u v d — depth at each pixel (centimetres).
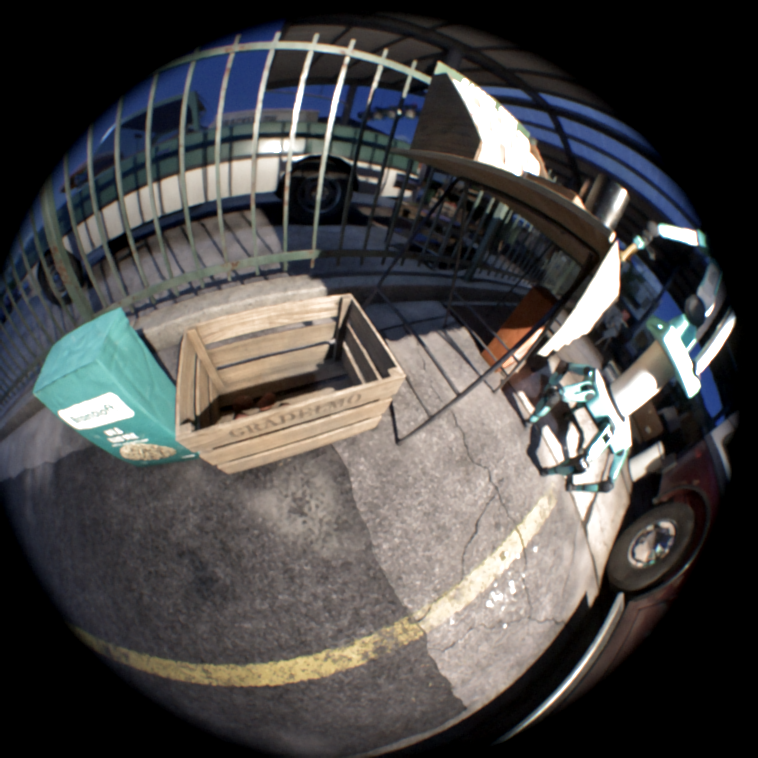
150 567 29.0
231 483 53.3
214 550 40.8
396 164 144.4
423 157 32.5
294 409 39.9
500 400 92.1
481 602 41.7
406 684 21.7
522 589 43.2
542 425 89.5
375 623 37.3
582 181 255.0
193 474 51.1
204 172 86.2
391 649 31.7
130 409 26.5
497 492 66.1
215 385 64.3
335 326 71.2
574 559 48.1
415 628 36.7
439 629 36.2
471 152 22.4
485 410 86.6
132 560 26.9
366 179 154.8
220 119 19.0
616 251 12.7
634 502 67.5
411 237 60.9
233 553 42.1
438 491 63.8
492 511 61.7
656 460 55.5
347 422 57.4
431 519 58.3
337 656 28.7
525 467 73.9
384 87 234.4
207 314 73.5
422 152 29.9
